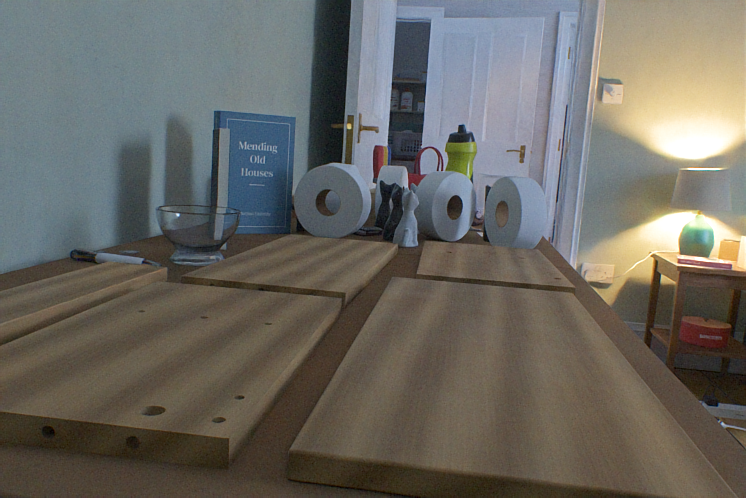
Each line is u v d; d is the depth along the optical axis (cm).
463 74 533.4
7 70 82.8
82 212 101.6
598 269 311.3
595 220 309.5
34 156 89.3
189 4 132.3
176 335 53.7
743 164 296.7
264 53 181.0
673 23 293.0
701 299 307.4
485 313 68.5
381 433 37.5
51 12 90.2
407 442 36.6
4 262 85.3
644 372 58.0
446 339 57.8
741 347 279.3
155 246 108.0
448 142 151.3
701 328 275.7
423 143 550.0
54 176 94.0
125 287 72.4
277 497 33.4
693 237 283.4
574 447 37.4
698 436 44.7
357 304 76.6
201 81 141.2
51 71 91.3
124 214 114.2
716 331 274.1
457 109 538.4
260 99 181.0
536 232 125.1
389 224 132.4
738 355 266.8
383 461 34.2
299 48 215.6
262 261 90.4
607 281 311.6
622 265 310.5
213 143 116.0
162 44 122.5
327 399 42.1
